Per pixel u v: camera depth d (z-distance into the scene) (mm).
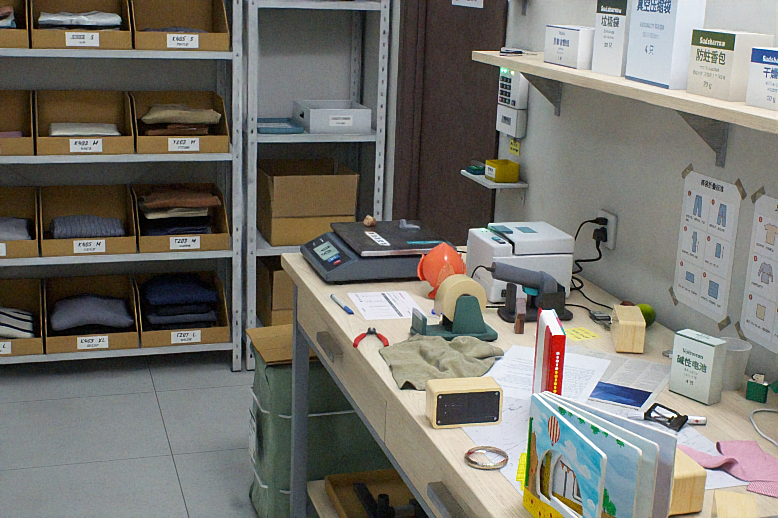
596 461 1418
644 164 2606
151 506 3467
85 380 4474
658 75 2187
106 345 4444
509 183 3231
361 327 2428
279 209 4531
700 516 1633
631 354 2321
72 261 4310
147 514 3416
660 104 2078
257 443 3384
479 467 1756
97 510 3429
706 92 2040
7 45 4042
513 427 1923
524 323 2499
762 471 1778
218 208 4701
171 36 4204
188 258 4444
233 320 4566
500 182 3228
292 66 4813
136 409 4207
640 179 2626
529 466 1616
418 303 2617
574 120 2942
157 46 4199
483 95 3718
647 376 2195
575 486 1570
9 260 4238
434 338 2317
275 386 3168
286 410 3196
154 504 3481
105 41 4139
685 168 2439
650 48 2217
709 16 2327
